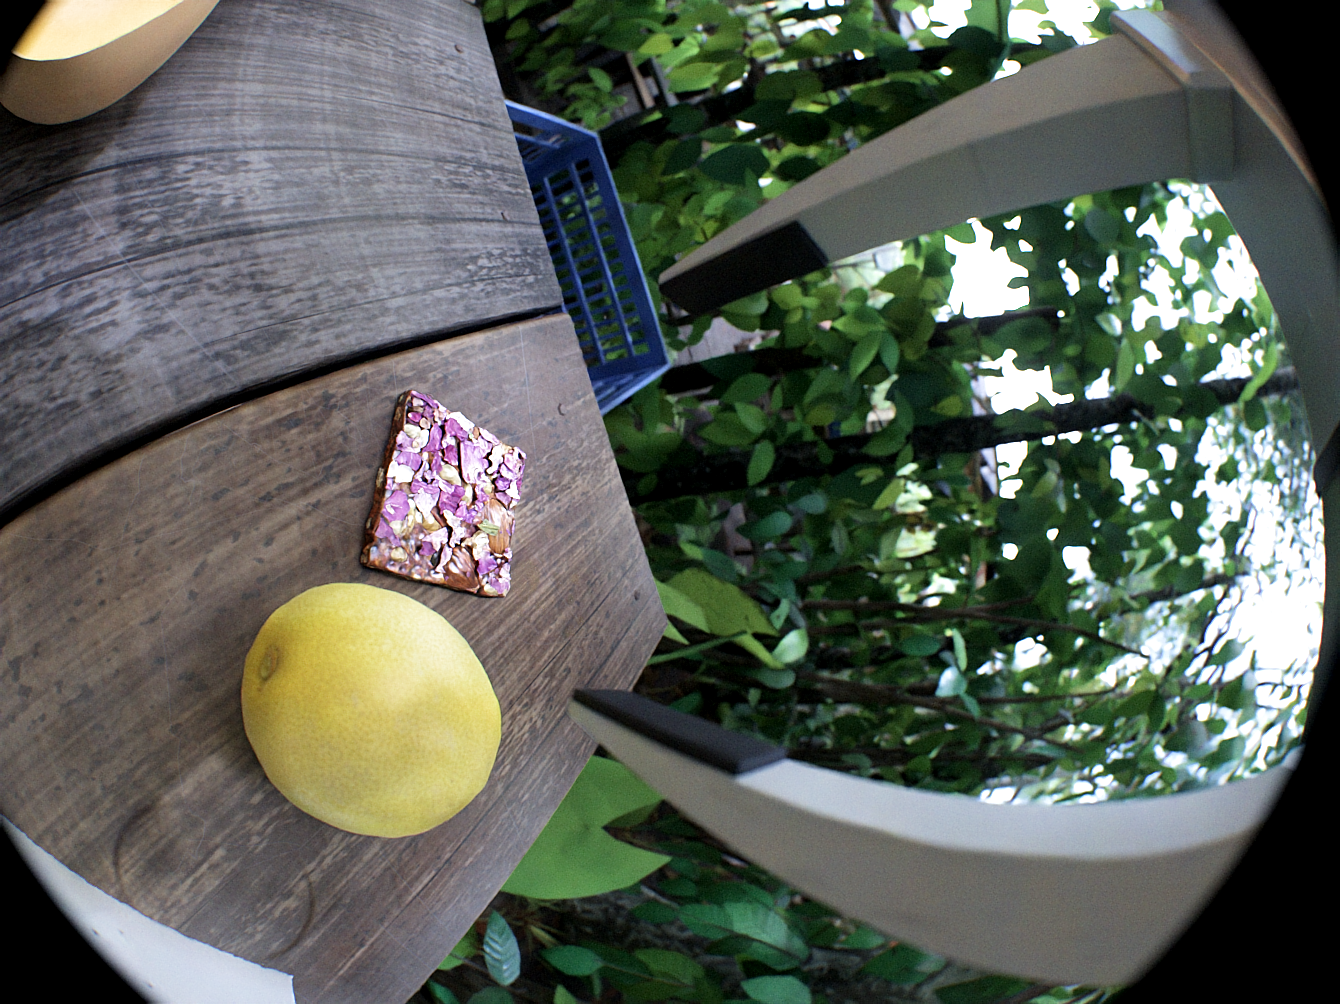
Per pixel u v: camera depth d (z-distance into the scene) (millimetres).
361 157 123
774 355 1296
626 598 242
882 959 346
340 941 59
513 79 1476
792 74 773
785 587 1059
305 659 59
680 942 663
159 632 59
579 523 215
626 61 1587
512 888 321
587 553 217
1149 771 416
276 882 55
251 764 68
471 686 82
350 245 122
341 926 63
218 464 82
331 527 109
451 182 163
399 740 61
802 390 1497
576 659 196
